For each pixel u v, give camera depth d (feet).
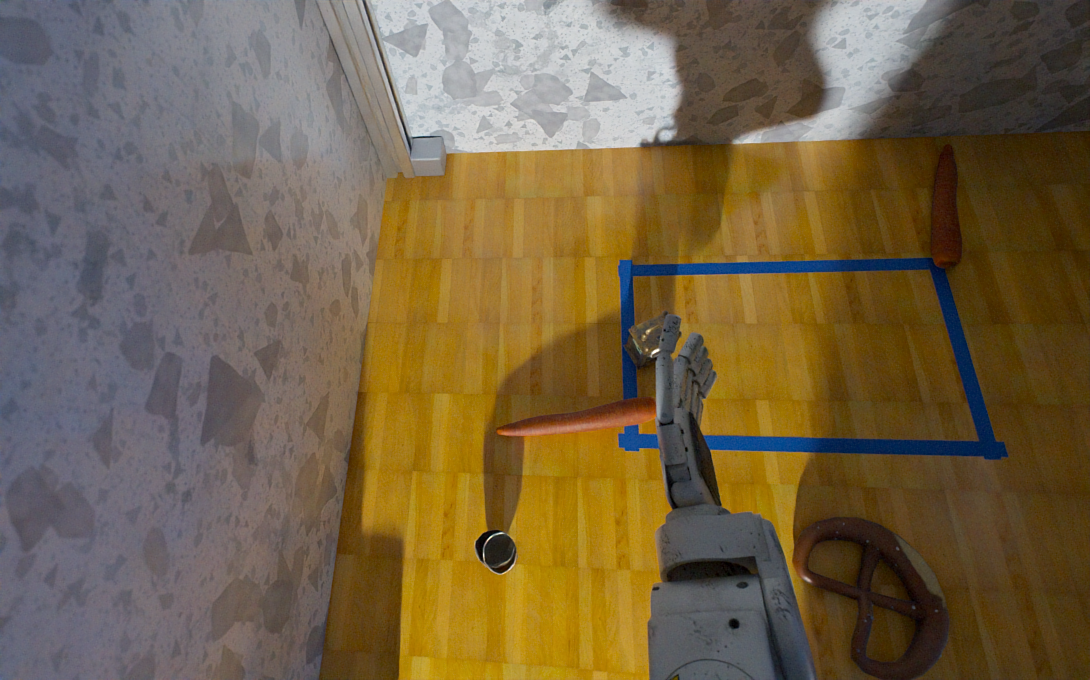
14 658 0.822
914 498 1.908
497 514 2.040
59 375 0.897
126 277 1.038
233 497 1.388
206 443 1.279
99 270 0.976
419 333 2.347
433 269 2.455
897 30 1.990
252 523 1.477
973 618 1.762
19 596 0.830
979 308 2.126
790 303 2.217
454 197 2.586
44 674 0.871
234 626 1.394
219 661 1.331
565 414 2.088
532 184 2.565
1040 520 1.842
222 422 1.341
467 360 2.278
